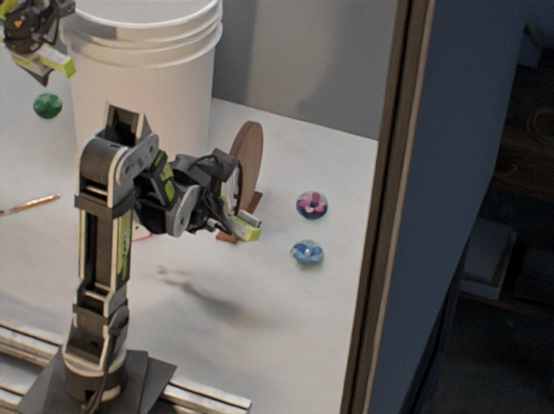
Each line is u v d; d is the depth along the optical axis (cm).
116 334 160.8
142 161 153.4
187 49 205.5
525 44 254.7
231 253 205.2
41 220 209.5
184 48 204.9
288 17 226.7
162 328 189.1
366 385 136.5
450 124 139.5
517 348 290.1
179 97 211.3
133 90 207.1
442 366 283.7
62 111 238.1
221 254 204.8
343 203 218.6
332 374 183.0
